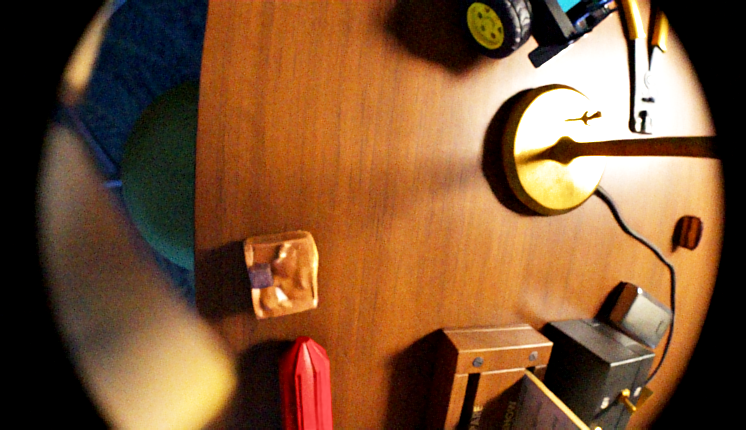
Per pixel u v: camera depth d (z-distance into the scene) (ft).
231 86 0.796
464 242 1.001
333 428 1.014
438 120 0.922
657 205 1.162
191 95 1.465
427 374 1.051
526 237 1.045
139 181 1.461
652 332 1.146
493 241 1.021
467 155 0.957
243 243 0.819
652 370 1.342
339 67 0.844
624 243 1.149
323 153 0.871
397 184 0.927
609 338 0.997
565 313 1.136
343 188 0.897
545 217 1.049
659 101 1.090
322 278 0.925
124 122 3.214
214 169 0.820
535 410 0.889
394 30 0.857
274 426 0.970
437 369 1.022
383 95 0.879
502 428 0.978
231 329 0.894
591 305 1.160
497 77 0.938
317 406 0.828
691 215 1.228
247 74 0.799
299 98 0.836
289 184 0.865
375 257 0.948
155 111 1.449
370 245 0.939
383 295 0.973
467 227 0.994
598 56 1.001
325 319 0.947
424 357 1.038
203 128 0.798
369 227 0.930
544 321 1.120
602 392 0.845
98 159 3.207
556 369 1.047
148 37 3.122
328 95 0.850
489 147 0.968
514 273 1.058
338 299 0.945
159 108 1.450
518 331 1.033
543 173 0.943
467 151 0.955
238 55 0.787
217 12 0.757
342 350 0.974
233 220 0.850
